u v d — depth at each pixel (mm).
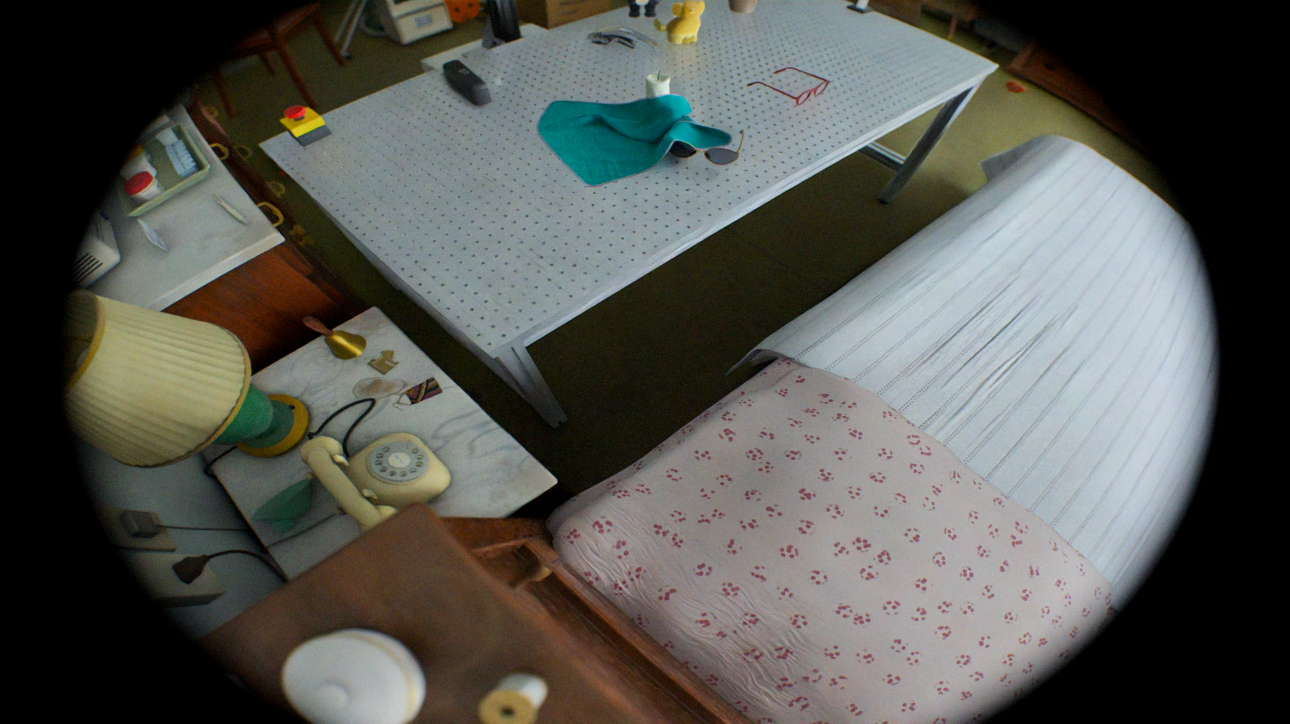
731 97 997
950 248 992
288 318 834
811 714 544
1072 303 947
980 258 984
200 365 489
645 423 1375
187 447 492
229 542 644
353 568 290
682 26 1047
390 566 292
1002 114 2147
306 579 285
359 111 965
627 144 912
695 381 1439
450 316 727
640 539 653
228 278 683
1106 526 733
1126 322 929
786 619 588
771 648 579
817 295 1591
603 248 793
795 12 1221
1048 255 1010
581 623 497
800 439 718
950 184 1870
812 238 1705
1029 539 655
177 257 644
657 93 866
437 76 1027
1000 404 838
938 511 653
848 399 777
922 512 645
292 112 852
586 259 790
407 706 224
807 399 790
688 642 600
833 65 1081
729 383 1438
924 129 2039
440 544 299
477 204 834
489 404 1392
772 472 695
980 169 1926
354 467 643
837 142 936
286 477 711
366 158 891
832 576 600
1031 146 1347
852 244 1698
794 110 982
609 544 647
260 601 277
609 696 261
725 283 1606
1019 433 813
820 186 1831
